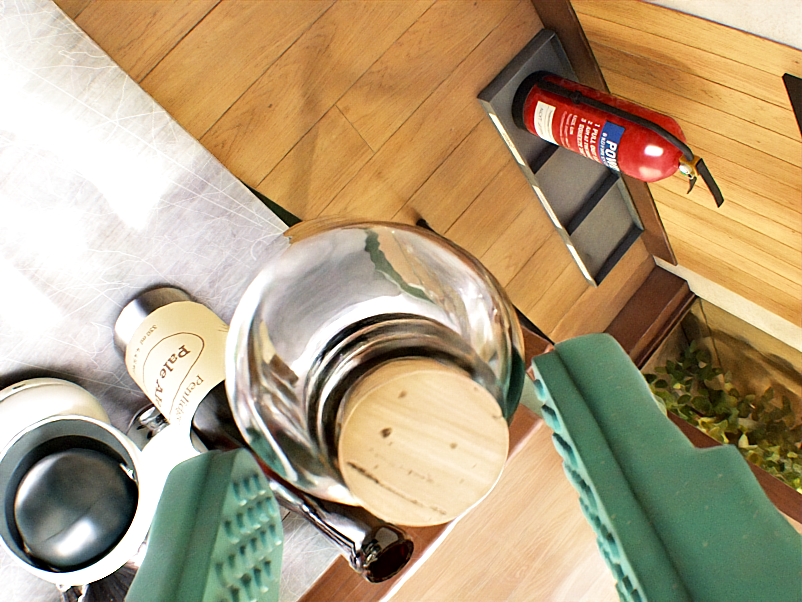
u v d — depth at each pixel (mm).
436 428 74
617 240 2547
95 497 379
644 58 1731
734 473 72
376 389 73
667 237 2525
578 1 1706
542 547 550
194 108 1422
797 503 2138
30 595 514
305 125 1600
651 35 1630
